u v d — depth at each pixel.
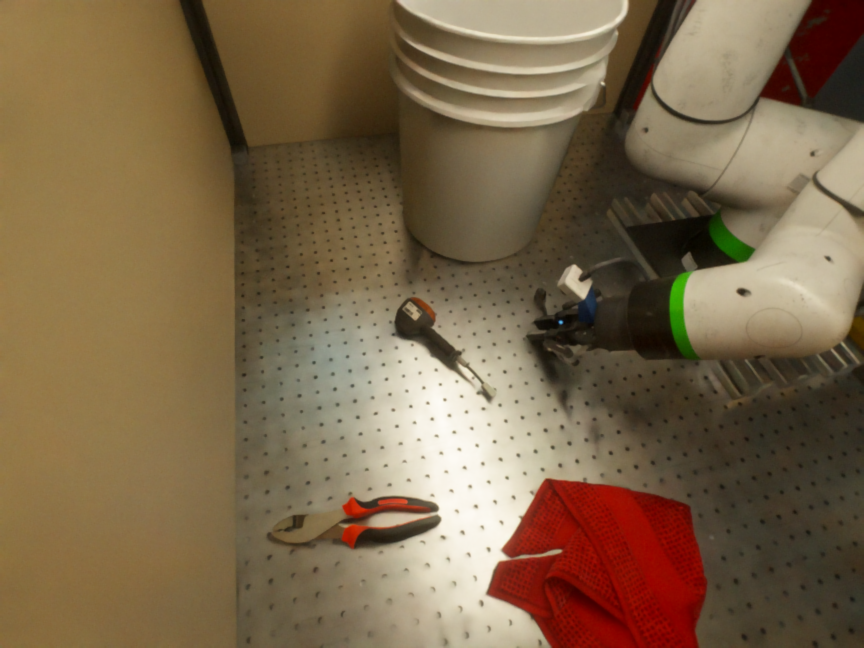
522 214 0.707
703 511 0.560
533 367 0.669
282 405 0.616
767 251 0.463
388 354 0.670
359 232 0.814
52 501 0.237
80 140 0.329
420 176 0.679
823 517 0.562
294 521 0.520
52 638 0.220
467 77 0.516
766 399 0.655
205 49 0.760
